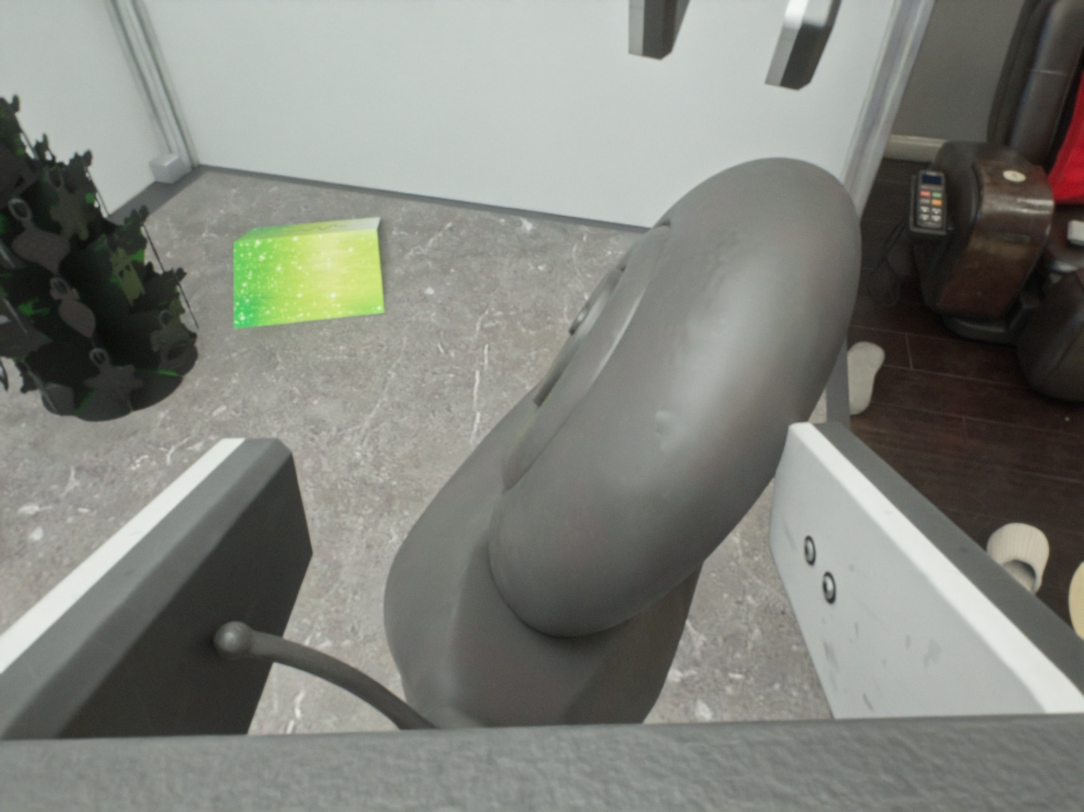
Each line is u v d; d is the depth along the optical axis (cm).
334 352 69.1
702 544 9.5
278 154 93.3
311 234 77.0
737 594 50.5
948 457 164.7
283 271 74.6
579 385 10.5
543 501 10.3
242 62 85.7
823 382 9.7
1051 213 164.8
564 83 77.3
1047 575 142.4
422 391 65.2
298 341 70.2
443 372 67.1
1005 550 140.7
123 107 87.2
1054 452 166.0
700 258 9.8
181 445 60.4
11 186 52.5
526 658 11.6
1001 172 172.0
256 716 44.3
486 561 13.4
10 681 5.0
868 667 7.1
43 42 75.8
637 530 9.3
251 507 8.0
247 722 7.8
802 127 74.0
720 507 9.2
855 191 74.7
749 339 8.9
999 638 5.2
